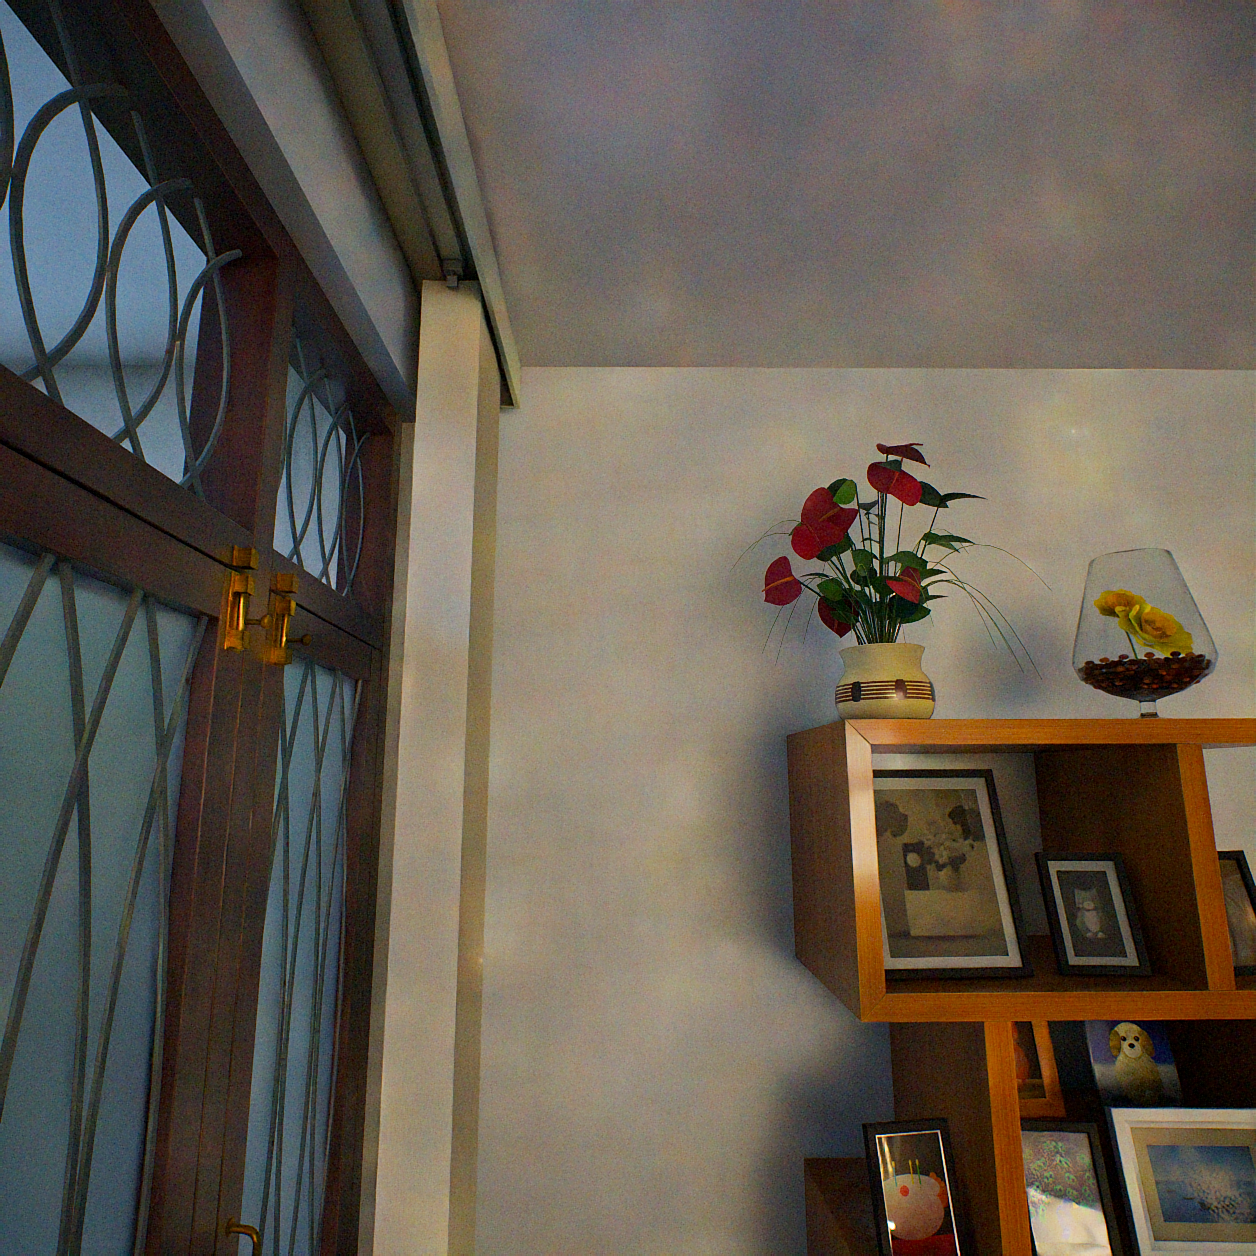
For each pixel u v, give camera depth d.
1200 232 1.362
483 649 1.389
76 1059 0.628
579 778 1.622
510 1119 1.500
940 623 1.695
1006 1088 1.119
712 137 1.157
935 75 1.057
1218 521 1.748
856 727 1.211
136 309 1.571
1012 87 1.076
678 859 1.595
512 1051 1.523
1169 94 1.087
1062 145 1.174
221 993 0.827
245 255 0.965
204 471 0.918
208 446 0.891
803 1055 1.529
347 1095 1.212
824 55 1.027
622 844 1.598
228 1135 0.842
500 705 1.648
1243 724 1.221
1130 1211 1.176
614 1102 1.508
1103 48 1.019
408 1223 1.094
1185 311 1.591
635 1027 1.534
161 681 0.742
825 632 1.687
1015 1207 1.090
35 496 0.564
